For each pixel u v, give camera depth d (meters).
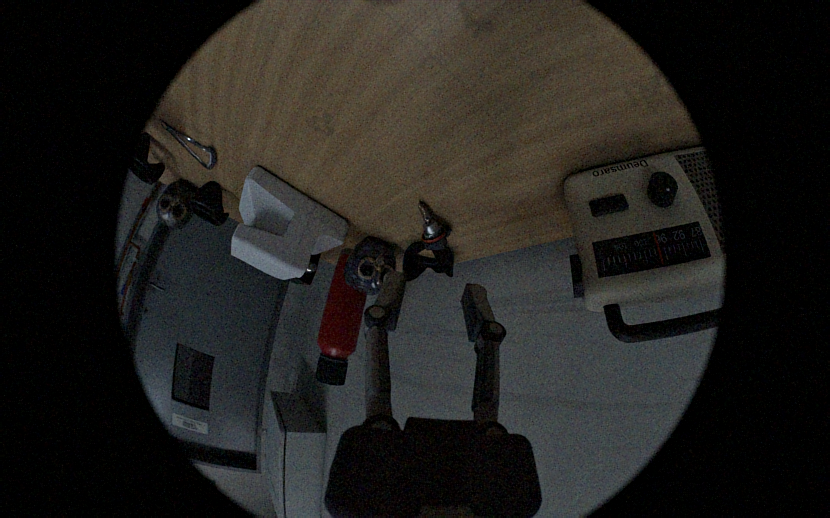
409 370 0.353
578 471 0.107
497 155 0.143
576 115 0.092
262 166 0.178
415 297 0.421
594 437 0.118
